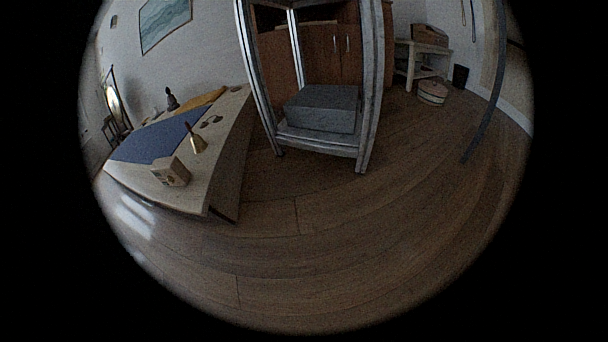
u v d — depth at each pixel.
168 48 0.806
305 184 0.449
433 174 0.320
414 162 0.411
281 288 0.101
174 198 0.184
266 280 0.122
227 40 0.995
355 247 0.209
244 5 0.294
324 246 0.231
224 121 0.565
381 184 0.381
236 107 0.696
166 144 0.412
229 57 1.074
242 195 0.411
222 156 0.378
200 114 0.686
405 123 0.645
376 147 0.548
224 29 0.937
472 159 0.243
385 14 0.676
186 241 0.160
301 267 0.172
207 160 0.337
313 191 0.417
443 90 0.646
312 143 0.460
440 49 0.825
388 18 0.692
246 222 0.308
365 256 0.172
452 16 0.693
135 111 0.880
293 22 0.584
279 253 0.216
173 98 0.939
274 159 0.584
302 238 0.263
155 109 0.914
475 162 0.218
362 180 0.419
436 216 0.176
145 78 0.804
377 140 0.587
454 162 0.303
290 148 0.640
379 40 0.220
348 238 0.241
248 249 0.216
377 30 0.211
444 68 1.201
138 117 0.939
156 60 0.794
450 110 0.618
